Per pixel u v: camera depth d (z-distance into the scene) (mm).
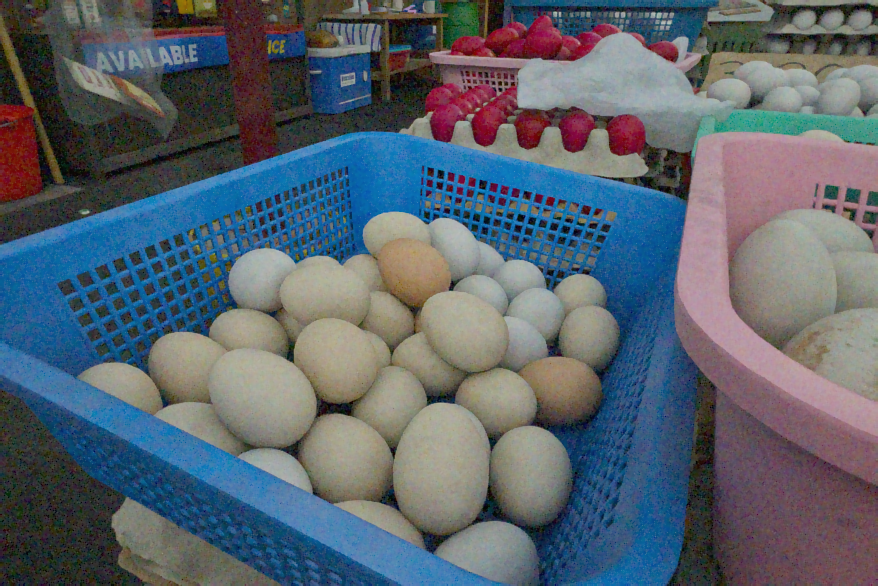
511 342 374
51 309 295
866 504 123
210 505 223
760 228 252
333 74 3065
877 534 126
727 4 1735
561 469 286
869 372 187
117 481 270
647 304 412
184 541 335
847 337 195
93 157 1880
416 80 4685
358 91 3335
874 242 328
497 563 231
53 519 667
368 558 153
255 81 876
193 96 2254
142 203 343
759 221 345
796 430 113
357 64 3272
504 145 606
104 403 193
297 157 459
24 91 1785
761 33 1609
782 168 338
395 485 256
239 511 170
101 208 1685
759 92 762
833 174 329
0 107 1813
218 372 275
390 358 372
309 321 353
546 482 278
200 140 2320
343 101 3191
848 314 205
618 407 311
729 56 982
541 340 389
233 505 169
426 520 245
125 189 1860
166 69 2069
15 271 278
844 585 141
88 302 312
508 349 374
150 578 346
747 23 1602
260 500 165
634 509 184
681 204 453
